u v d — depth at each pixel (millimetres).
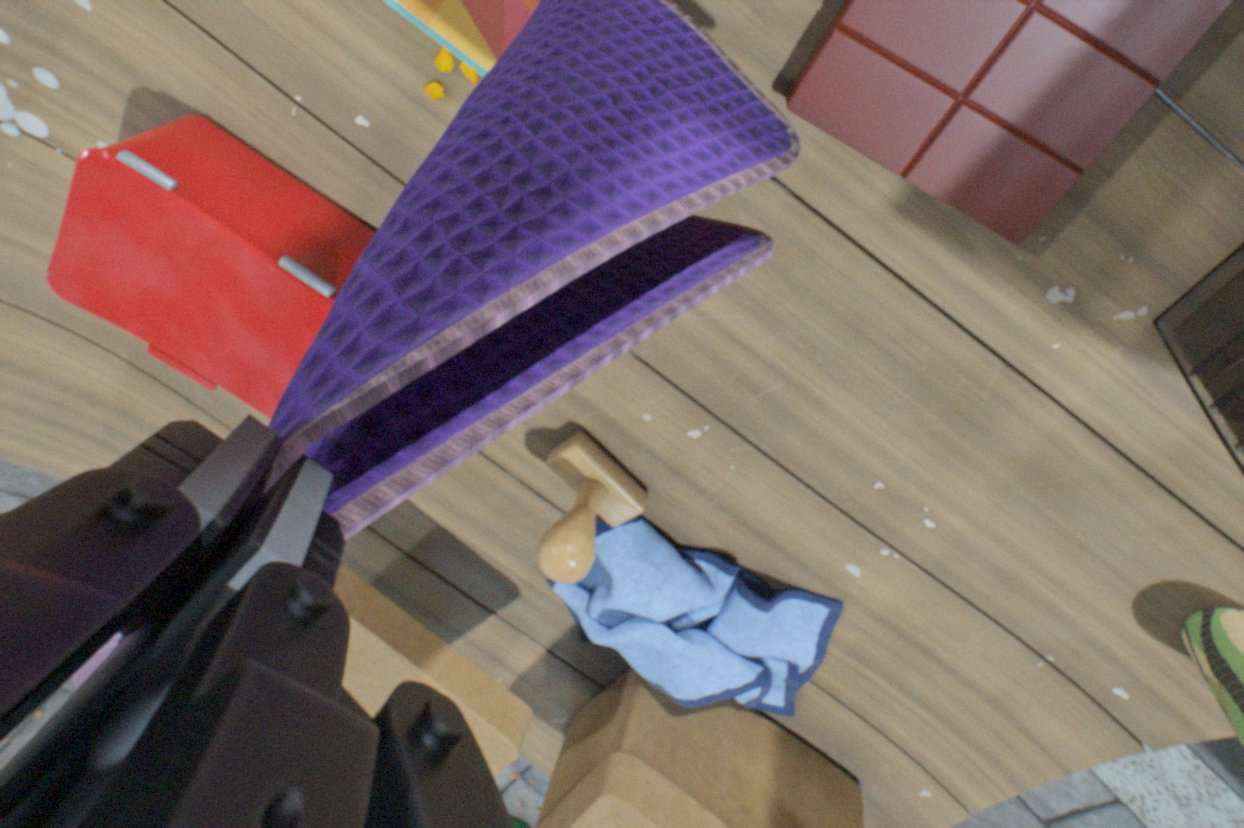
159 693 69
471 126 198
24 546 62
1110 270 334
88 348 508
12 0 401
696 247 249
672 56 247
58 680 75
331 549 100
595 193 179
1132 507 383
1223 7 267
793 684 473
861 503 419
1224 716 422
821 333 380
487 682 440
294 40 376
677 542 463
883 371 381
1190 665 415
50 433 548
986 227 320
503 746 432
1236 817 1529
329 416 111
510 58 240
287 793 50
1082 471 380
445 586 534
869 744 505
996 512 402
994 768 484
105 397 526
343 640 74
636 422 430
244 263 361
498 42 348
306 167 407
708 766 469
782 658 467
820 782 502
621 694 503
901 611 448
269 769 51
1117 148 312
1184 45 275
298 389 127
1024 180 308
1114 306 341
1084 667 434
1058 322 350
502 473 471
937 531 416
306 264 368
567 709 565
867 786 521
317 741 54
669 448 433
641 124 212
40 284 489
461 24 348
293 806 50
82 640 50
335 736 55
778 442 414
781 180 351
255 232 365
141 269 379
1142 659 422
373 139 390
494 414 162
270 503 89
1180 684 422
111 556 65
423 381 164
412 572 536
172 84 404
